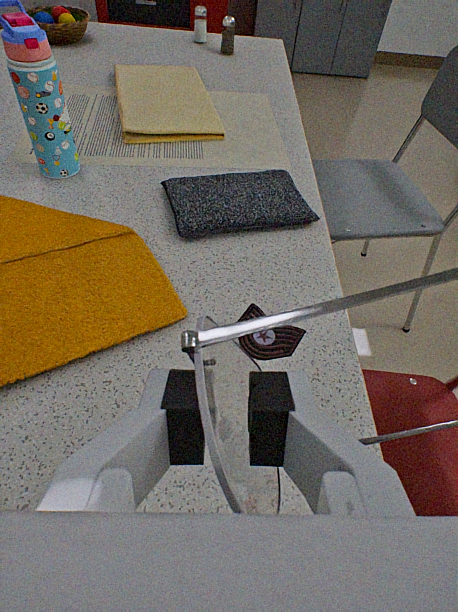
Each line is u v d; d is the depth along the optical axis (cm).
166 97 82.7
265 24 288.1
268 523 5.5
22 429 36.4
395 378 75.9
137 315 44.5
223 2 247.6
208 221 55.3
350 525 5.5
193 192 59.2
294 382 9.6
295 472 9.0
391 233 107.1
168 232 56.7
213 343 8.1
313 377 42.5
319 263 54.8
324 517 5.6
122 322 43.5
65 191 61.4
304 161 73.2
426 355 137.5
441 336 143.8
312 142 236.5
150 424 8.3
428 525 5.5
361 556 5.0
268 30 290.9
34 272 47.8
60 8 105.3
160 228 57.2
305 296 50.4
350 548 5.1
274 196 59.9
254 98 90.6
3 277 46.7
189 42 113.6
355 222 108.5
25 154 67.5
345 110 271.5
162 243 55.0
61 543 5.1
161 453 8.9
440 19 317.8
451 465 65.5
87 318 43.5
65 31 100.5
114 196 61.5
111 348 43.0
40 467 34.4
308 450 8.3
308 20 285.9
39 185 61.9
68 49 102.4
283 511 33.5
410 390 74.4
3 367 38.4
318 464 8.1
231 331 8.1
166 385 9.4
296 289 51.1
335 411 40.1
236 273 52.2
